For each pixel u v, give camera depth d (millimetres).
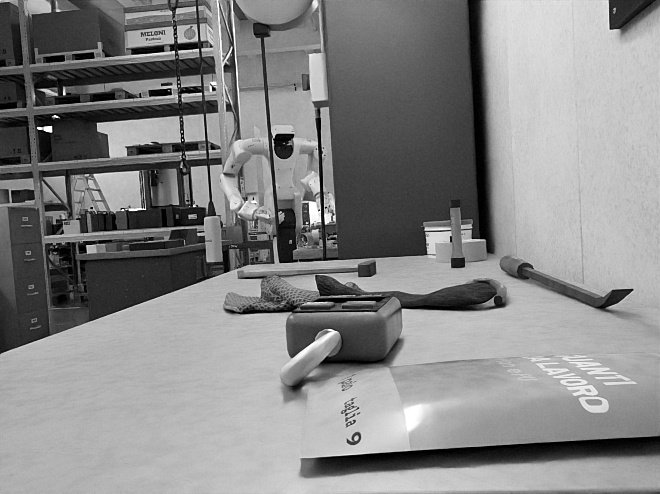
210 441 322
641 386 300
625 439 286
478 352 487
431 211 1769
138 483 274
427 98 1752
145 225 8105
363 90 1769
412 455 286
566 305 690
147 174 13136
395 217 1781
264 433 329
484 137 1863
